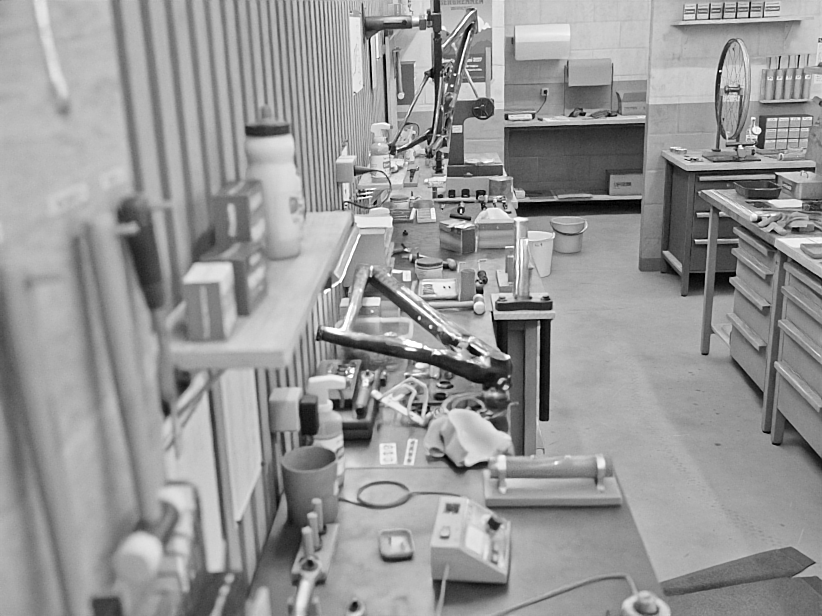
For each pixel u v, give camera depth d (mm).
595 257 7135
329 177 2633
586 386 4635
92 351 756
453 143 4842
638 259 7033
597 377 4747
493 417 1998
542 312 2761
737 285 4263
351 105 3274
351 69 3300
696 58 6236
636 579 1467
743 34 6178
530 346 2914
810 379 3517
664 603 1314
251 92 1579
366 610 1411
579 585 1456
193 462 1175
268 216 1304
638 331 5422
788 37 6174
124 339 737
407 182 5202
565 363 4955
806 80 6193
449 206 4505
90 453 748
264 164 1286
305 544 1494
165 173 1101
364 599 1438
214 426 1304
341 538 1611
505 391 2209
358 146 3508
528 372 2941
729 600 2891
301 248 1358
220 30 1369
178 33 1152
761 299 4021
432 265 3180
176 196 1127
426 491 1755
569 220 7451
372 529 1636
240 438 1439
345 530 1636
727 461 3814
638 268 6779
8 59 622
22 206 637
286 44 1974
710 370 4792
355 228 2605
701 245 5954
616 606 1402
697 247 5958
